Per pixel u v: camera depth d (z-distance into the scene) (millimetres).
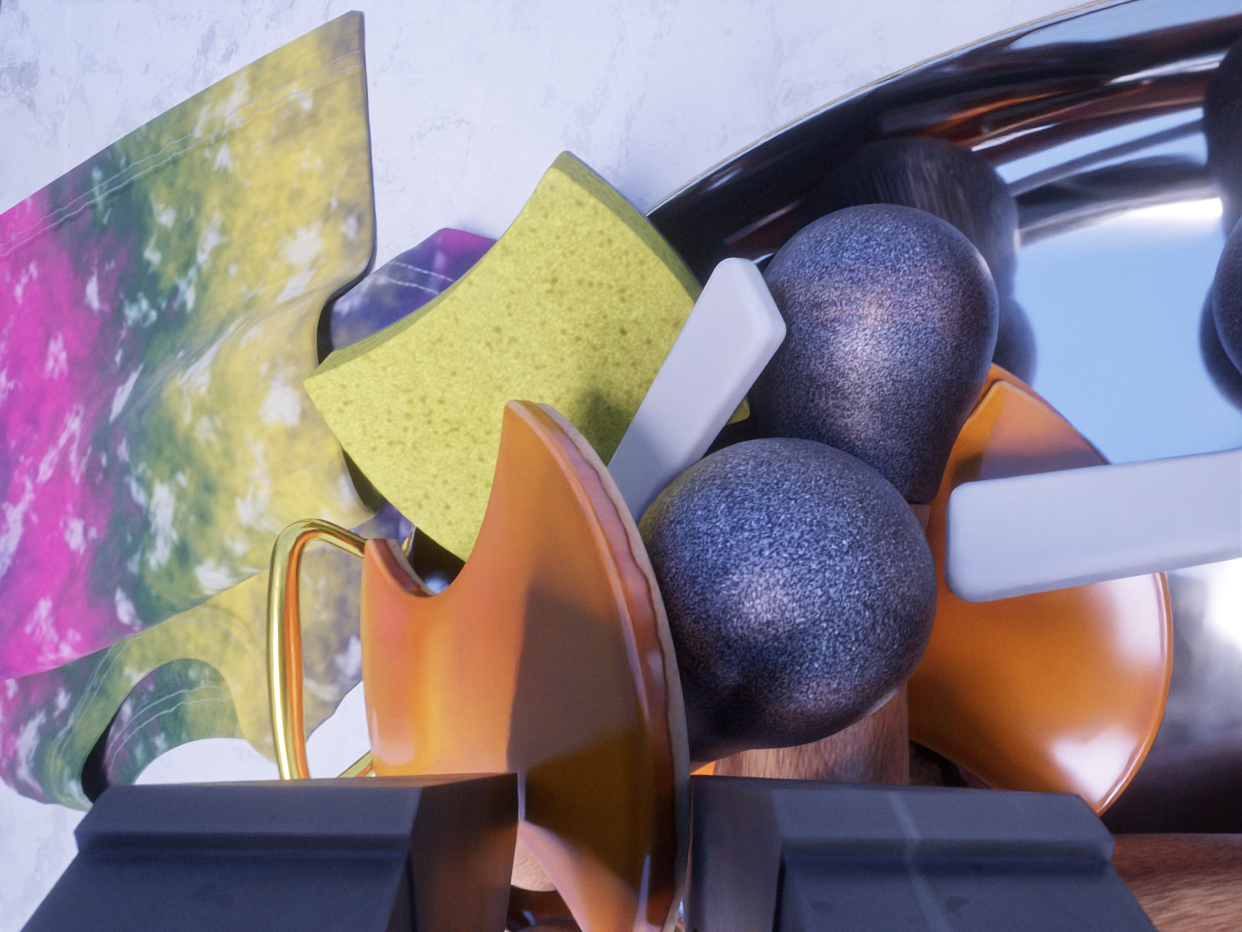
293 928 60
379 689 231
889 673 129
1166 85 175
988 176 199
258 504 308
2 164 455
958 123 191
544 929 198
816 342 165
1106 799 176
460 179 294
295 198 331
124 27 398
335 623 317
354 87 315
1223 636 183
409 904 68
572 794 139
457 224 295
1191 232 186
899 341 160
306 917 61
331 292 294
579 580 135
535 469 147
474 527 219
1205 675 185
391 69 311
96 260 402
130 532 358
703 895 114
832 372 164
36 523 412
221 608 353
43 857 429
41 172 435
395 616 218
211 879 64
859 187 208
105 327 398
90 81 413
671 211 211
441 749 192
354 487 307
